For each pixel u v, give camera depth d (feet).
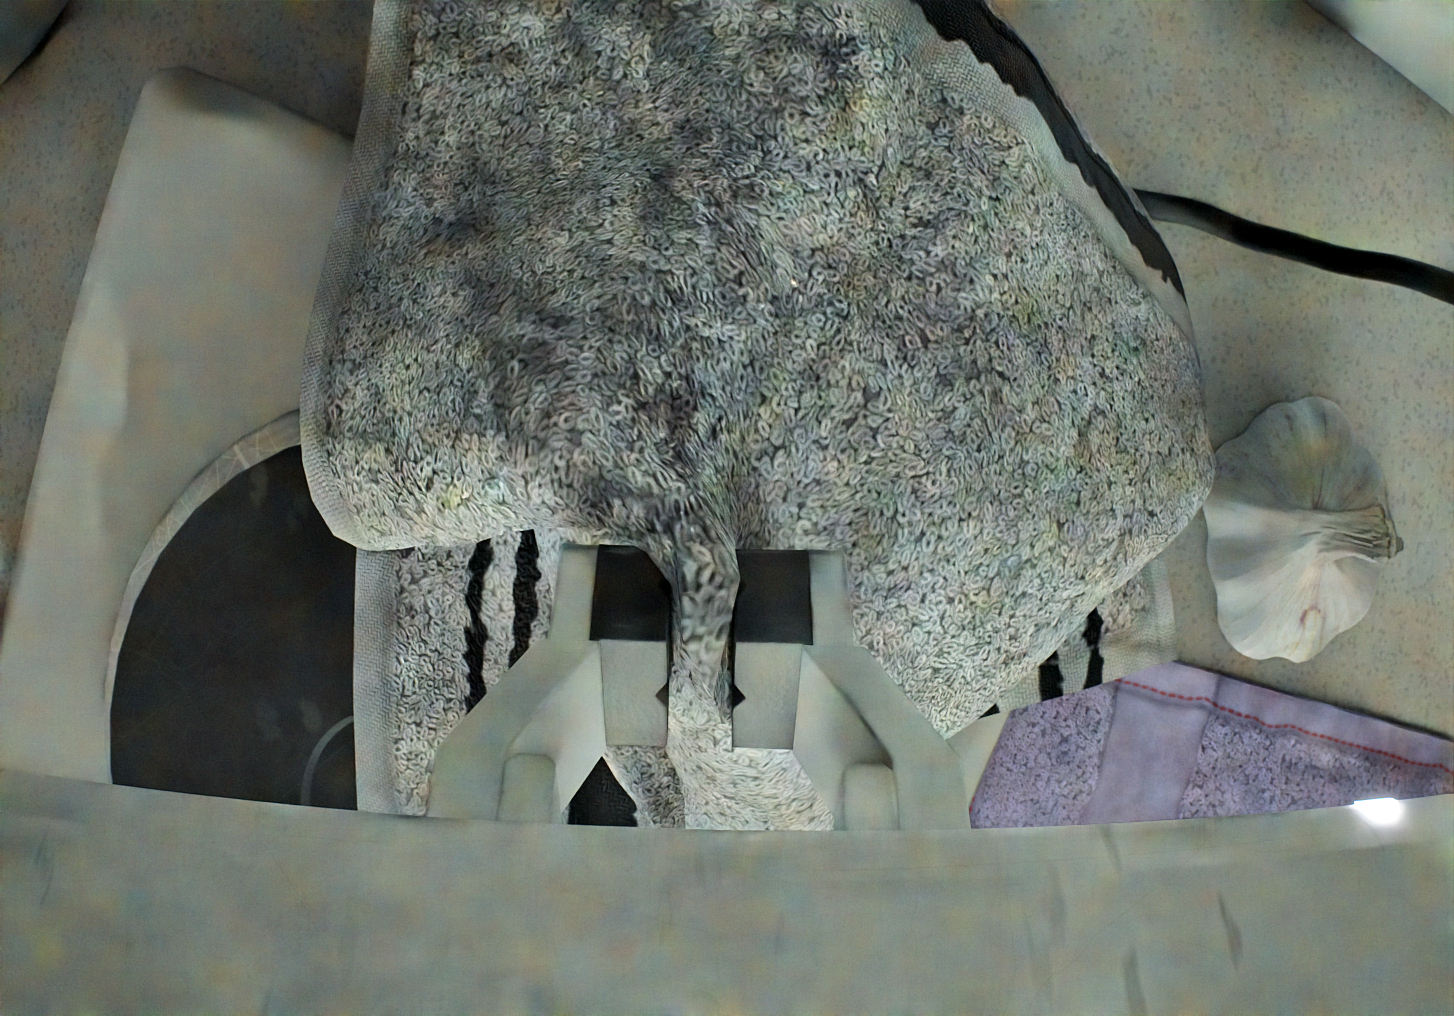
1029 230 0.685
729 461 0.541
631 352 0.538
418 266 0.656
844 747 0.474
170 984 0.337
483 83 0.703
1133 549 0.727
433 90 0.713
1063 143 0.742
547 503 0.534
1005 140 0.689
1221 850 0.378
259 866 0.370
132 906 0.355
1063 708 1.077
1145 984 0.345
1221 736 1.071
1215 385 1.049
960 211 0.658
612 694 0.504
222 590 0.869
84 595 0.916
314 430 0.668
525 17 0.696
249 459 0.881
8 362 1.116
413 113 0.715
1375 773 1.066
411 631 0.848
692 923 0.363
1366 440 1.045
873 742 0.451
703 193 0.600
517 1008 0.341
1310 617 0.933
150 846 0.371
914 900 0.368
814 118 0.630
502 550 0.831
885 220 0.642
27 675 0.928
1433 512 1.047
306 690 0.873
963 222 0.657
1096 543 0.698
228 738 0.882
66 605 0.918
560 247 0.589
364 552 0.842
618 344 0.540
